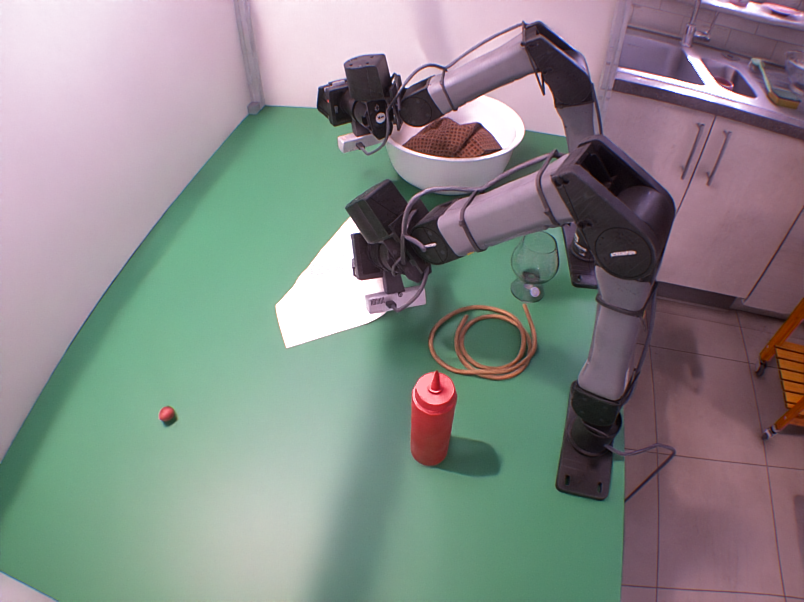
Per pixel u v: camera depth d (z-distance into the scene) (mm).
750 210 1446
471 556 603
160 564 584
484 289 903
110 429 715
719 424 1548
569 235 984
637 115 1337
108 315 869
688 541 1294
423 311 871
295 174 1143
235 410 745
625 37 1551
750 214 1457
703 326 1834
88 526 609
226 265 949
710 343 1778
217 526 625
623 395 606
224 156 1207
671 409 1599
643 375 1694
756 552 1241
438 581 583
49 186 708
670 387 1657
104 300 894
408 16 1109
